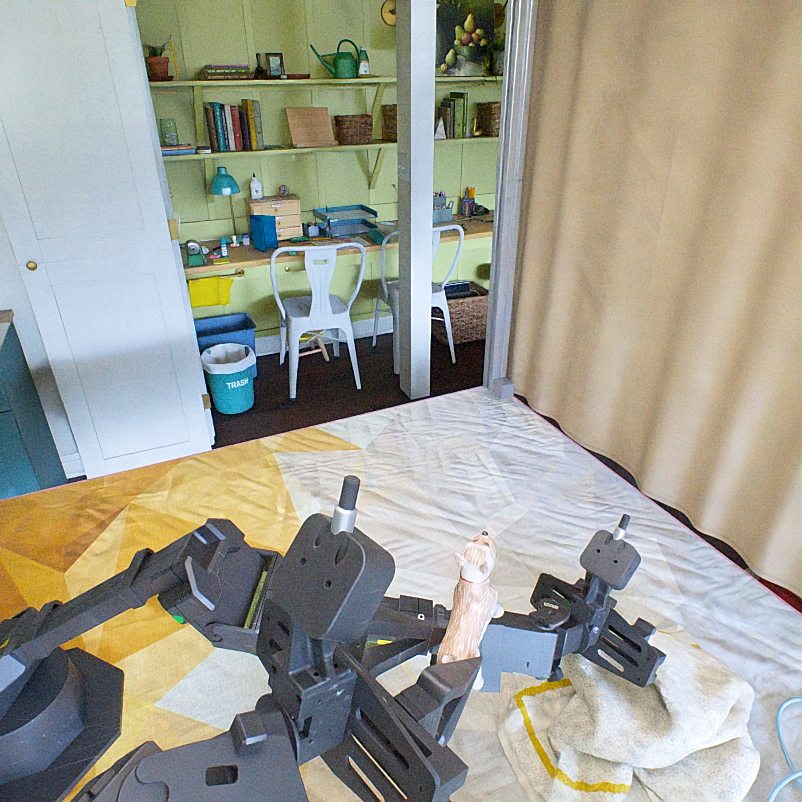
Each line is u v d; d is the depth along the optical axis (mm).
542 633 559
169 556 546
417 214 2778
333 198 3545
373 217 3419
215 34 2948
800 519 832
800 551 849
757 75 753
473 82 3562
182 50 2921
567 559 941
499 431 1277
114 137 2094
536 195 1200
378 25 3230
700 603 861
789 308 782
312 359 3714
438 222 3675
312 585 274
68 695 671
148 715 719
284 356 3754
